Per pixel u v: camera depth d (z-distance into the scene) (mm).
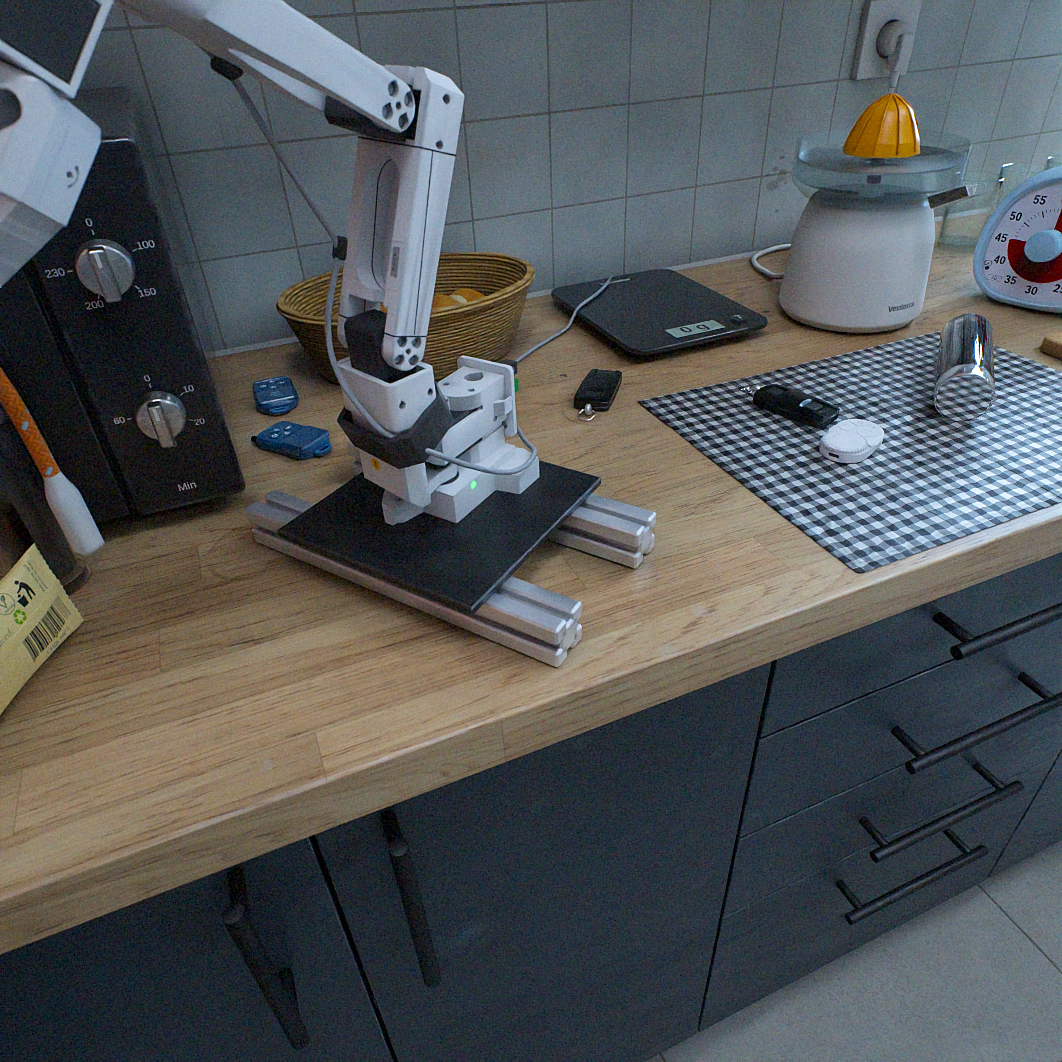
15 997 438
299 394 753
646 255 987
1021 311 846
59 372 483
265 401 713
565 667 442
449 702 424
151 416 497
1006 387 699
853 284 779
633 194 935
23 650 435
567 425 678
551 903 630
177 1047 528
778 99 944
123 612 498
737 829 704
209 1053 548
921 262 776
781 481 589
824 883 854
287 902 490
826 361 761
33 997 444
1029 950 1168
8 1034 452
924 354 765
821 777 705
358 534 494
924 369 737
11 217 258
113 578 527
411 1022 644
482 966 641
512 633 448
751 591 488
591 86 847
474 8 763
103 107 545
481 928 606
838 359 764
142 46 678
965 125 1077
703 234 1004
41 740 415
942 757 681
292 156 769
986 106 1074
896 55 934
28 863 356
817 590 486
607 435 660
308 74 318
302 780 386
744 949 866
